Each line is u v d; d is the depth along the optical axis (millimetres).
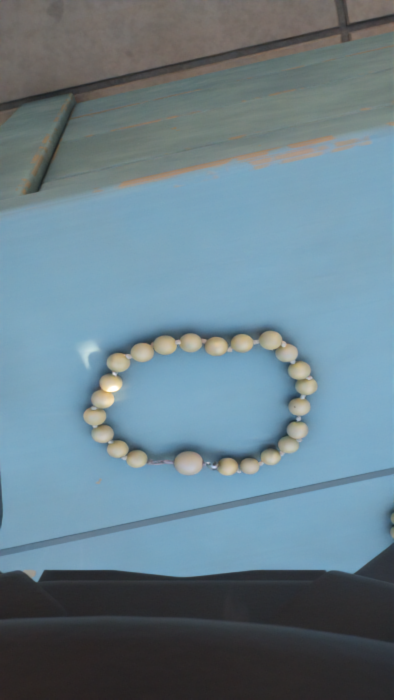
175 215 192
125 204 190
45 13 626
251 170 188
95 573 84
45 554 252
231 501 247
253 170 188
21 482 235
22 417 222
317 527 257
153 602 75
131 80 663
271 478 243
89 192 189
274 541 259
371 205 196
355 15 648
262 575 83
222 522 252
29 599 59
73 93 664
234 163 188
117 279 201
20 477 234
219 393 223
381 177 192
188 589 78
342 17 651
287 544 260
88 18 631
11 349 209
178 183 188
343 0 642
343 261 204
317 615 56
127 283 201
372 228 199
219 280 203
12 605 58
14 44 637
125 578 83
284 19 645
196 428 230
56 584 79
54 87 658
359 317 214
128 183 189
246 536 256
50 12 626
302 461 241
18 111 596
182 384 221
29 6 622
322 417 232
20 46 638
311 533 258
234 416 228
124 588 78
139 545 254
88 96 664
